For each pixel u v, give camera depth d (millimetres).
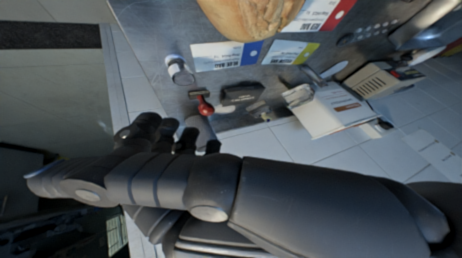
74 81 918
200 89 287
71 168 63
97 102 1150
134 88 502
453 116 830
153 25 153
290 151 479
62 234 1951
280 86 391
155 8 140
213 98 336
